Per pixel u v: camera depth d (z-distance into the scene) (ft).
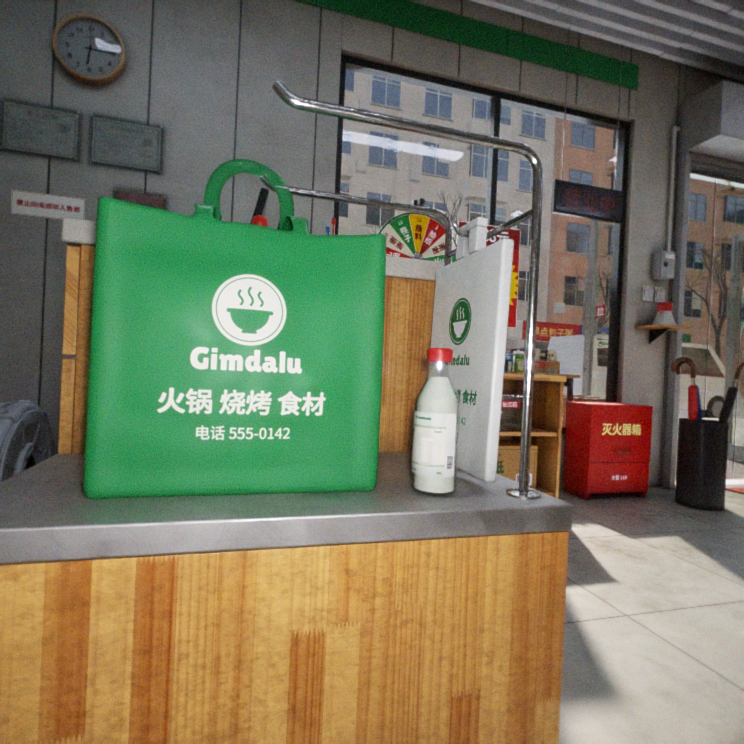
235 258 1.668
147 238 1.575
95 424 1.508
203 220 1.652
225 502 1.549
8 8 6.952
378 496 1.710
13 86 6.986
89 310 2.235
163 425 1.565
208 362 1.592
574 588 5.150
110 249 1.521
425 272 2.691
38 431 5.265
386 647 1.527
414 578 1.550
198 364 1.584
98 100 7.298
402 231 8.362
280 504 1.555
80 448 2.234
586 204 9.511
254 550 1.408
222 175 2.205
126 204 1.546
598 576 5.496
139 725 1.327
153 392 1.550
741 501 9.450
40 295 7.129
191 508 1.468
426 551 1.560
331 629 1.476
